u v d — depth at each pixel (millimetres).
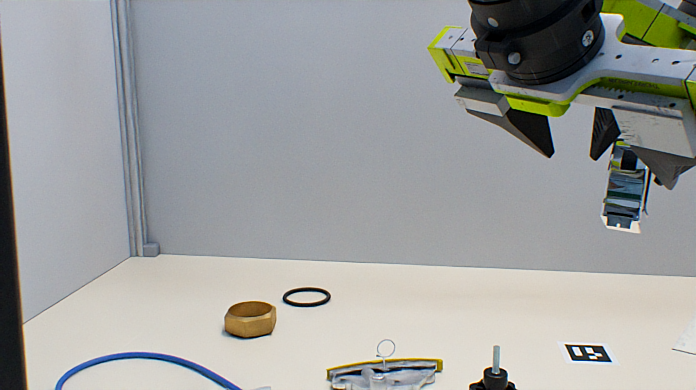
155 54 980
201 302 843
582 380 635
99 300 854
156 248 1027
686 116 322
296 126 965
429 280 910
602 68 347
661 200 897
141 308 826
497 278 914
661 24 405
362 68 932
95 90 923
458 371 656
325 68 941
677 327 750
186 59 974
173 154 1007
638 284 884
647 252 914
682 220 898
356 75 935
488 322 770
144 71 989
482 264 958
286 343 723
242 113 975
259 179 991
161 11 966
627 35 409
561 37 335
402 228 968
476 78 439
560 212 924
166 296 865
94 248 930
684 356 680
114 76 972
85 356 699
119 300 853
